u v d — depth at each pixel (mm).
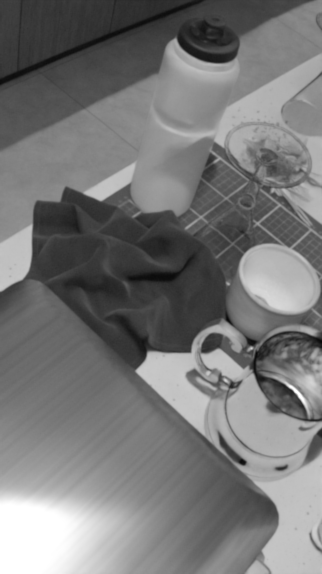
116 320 623
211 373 565
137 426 370
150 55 2423
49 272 642
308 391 576
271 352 554
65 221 674
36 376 374
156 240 655
